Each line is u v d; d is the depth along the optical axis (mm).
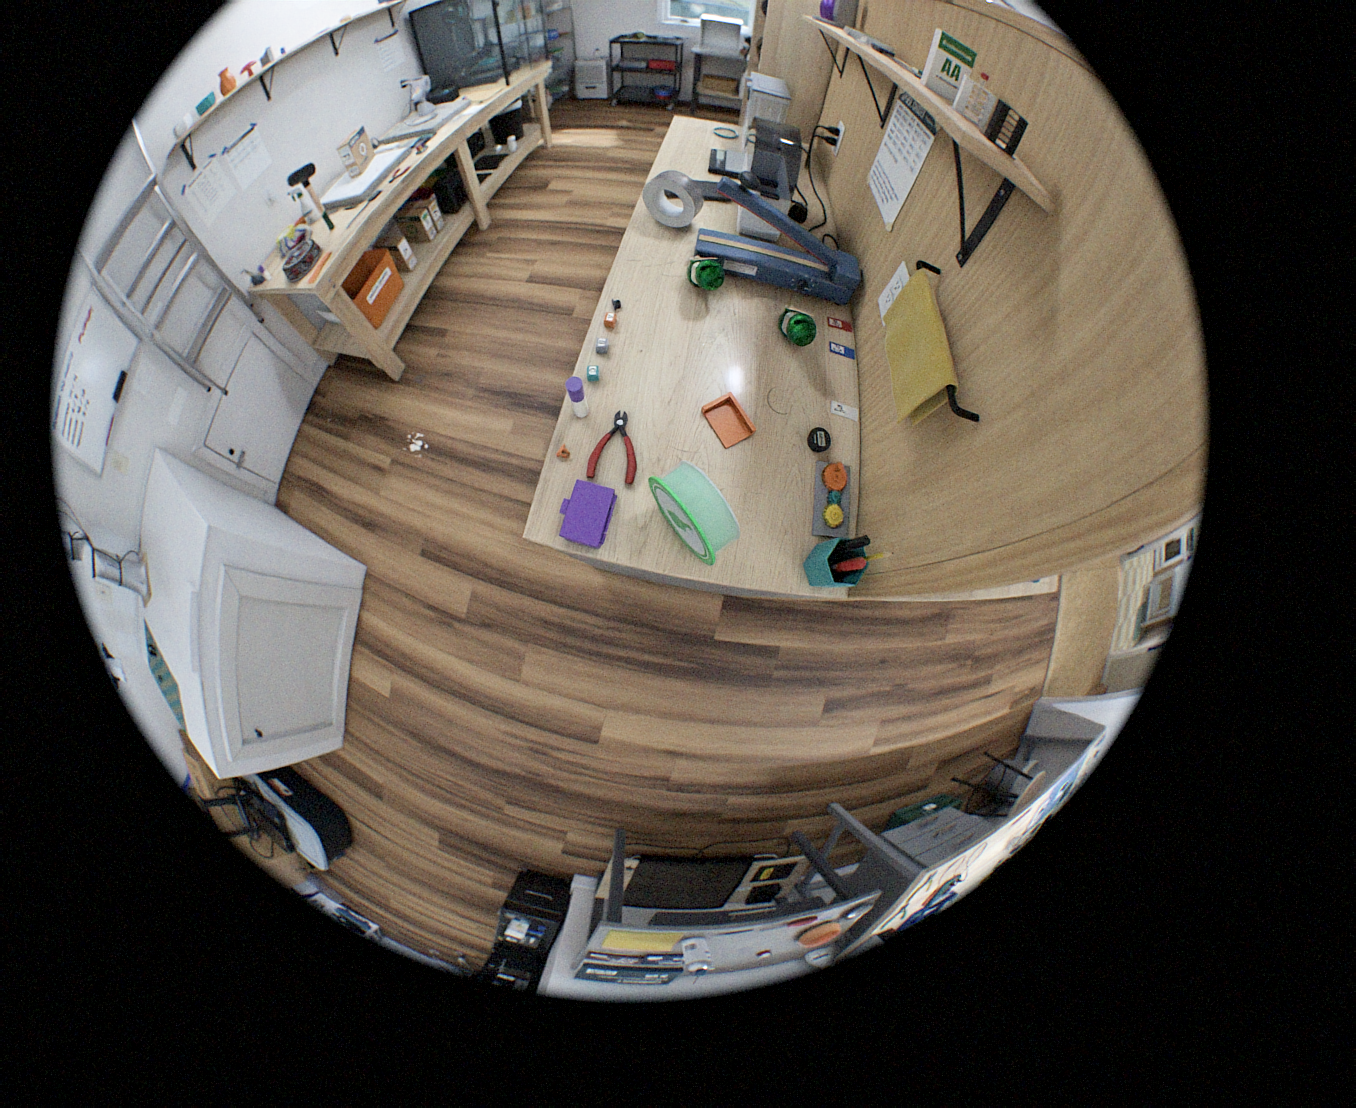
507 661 1252
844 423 660
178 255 578
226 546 616
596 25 2366
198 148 410
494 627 1307
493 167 2165
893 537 461
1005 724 825
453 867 697
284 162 984
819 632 1272
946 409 392
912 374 407
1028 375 234
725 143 1073
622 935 243
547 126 2441
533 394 1703
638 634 1305
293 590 890
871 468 584
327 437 1627
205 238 707
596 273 1986
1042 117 107
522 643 1285
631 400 682
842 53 681
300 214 1255
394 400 1704
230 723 368
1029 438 227
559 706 1181
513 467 1570
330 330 1639
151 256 406
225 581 575
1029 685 893
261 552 771
